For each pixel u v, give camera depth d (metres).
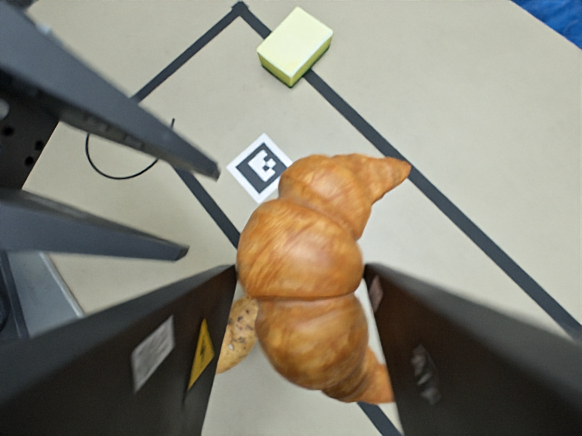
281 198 0.116
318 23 0.327
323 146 0.333
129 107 0.078
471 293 0.286
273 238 0.095
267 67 0.347
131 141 0.090
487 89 0.320
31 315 0.331
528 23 0.328
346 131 0.332
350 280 0.097
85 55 0.400
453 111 0.321
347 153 0.328
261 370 0.298
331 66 0.350
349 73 0.345
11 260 0.347
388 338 0.081
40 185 0.372
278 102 0.350
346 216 0.104
